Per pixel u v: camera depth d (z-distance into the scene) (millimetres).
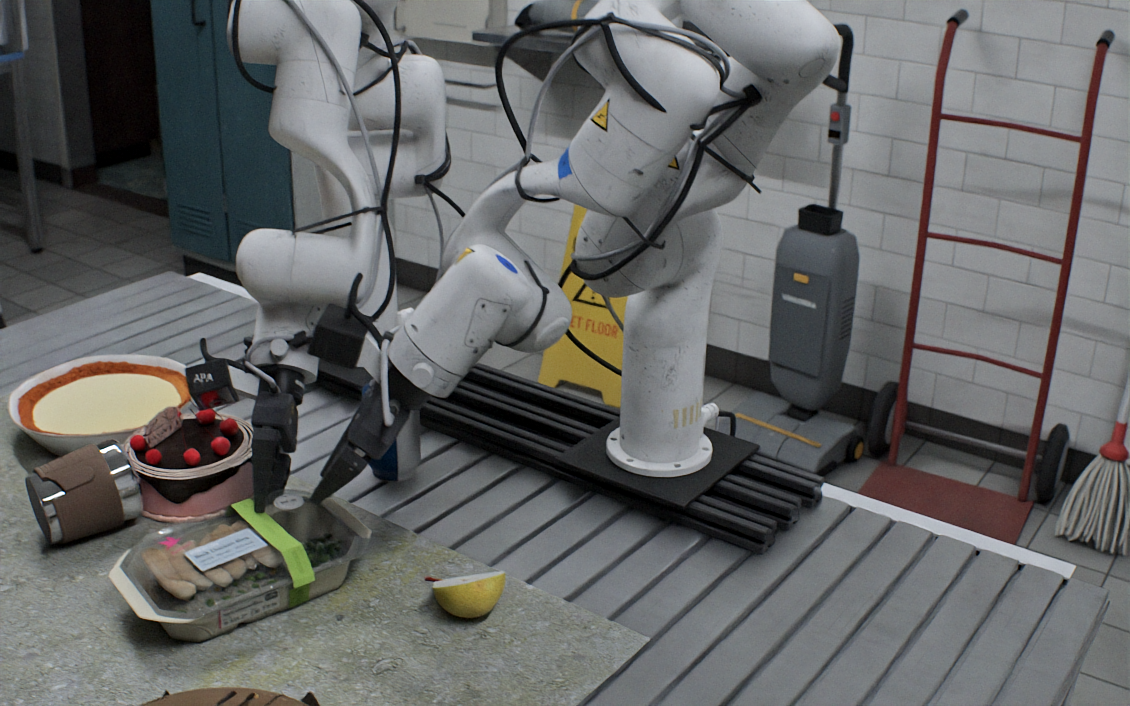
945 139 2860
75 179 5337
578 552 1276
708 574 1240
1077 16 2564
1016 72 2696
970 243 2717
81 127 5288
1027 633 1138
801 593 1208
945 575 1236
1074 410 2874
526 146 1119
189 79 3816
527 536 1308
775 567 1252
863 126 2981
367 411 1077
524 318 1094
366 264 1236
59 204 5114
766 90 1102
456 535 1303
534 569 1245
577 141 1066
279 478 1292
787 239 2918
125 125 5726
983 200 2851
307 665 1086
